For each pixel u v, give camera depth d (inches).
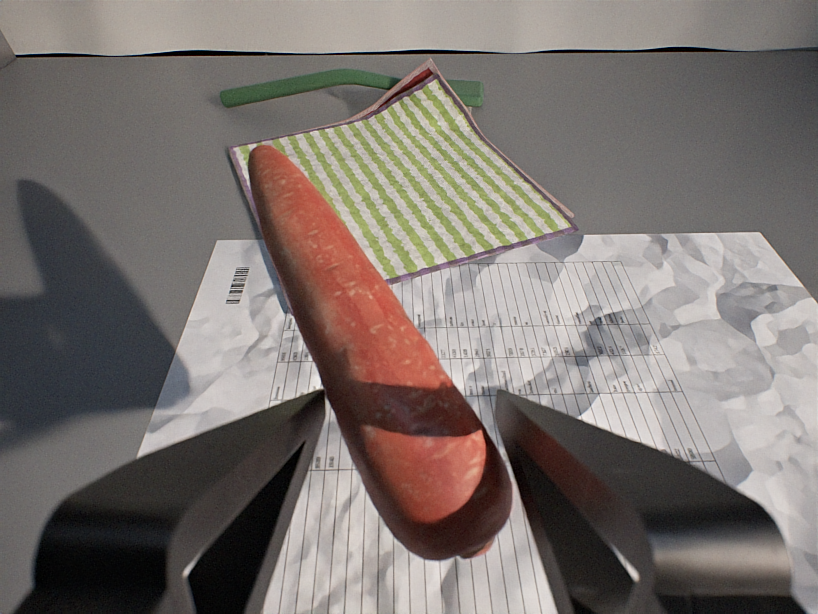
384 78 18.19
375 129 18.40
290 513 4.57
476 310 12.40
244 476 3.48
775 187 16.16
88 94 20.79
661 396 10.69
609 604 3.66
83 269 13.43
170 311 12.38
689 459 9.70
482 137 17.94
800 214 15.16
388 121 18.69
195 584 3.79
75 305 12.51
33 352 11.49
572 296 12.74
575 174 16.67
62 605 2.50
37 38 23.31
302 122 19.14
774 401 10.61
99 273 13.32
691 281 13.13
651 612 2.59
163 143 18.03
